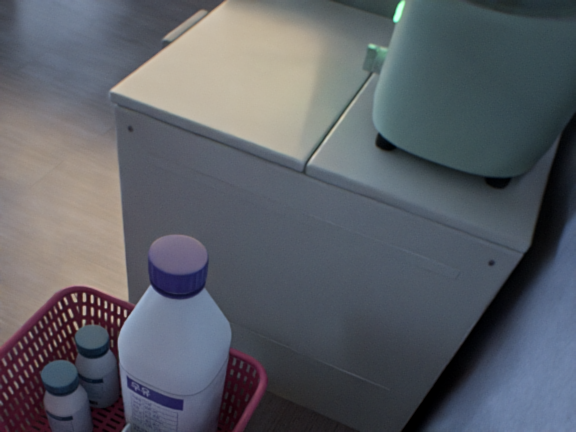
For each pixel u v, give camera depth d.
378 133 0.541
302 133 0.544
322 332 0.660
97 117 1.981
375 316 0.608
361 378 0.687
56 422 0.514
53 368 0.486
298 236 0.577
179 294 0.369
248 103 0.566
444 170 0.530
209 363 0.408
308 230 0.566
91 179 1.778
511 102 0.451
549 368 0.370
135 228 0.674
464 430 0.515
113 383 0.552
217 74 0.594
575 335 0.351
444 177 0.523
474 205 0.502
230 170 0.556
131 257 0.715
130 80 0.569
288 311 0.660
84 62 2.189
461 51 0.441
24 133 1.884
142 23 2.423
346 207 0.529
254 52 0.630
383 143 0.535
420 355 0.621
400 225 0.518
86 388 0.547
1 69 2.097
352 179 0.508
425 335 0.597
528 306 0.493
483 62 0.439
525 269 0.570
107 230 1.649
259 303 0.672
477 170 0.502
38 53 2.191
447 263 0.525
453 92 0.461
